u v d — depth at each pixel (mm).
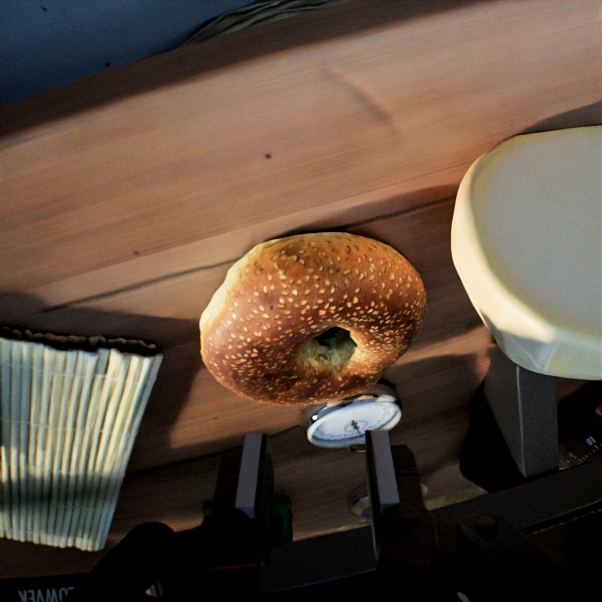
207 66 206
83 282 238
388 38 213
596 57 245
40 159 198
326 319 246
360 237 258
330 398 301
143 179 217
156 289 253
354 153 239
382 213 264
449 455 446
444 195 268
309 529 473
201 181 226
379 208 262
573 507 325
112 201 219
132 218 226
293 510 438
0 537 363
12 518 335
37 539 356
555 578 134
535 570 137
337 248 246
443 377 366
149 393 282
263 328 241
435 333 333
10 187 200
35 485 314
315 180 242
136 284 248
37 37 406
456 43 222
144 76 206
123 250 234
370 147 240
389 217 267
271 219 248
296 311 240
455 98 237
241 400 322
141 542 138
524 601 131
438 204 271
